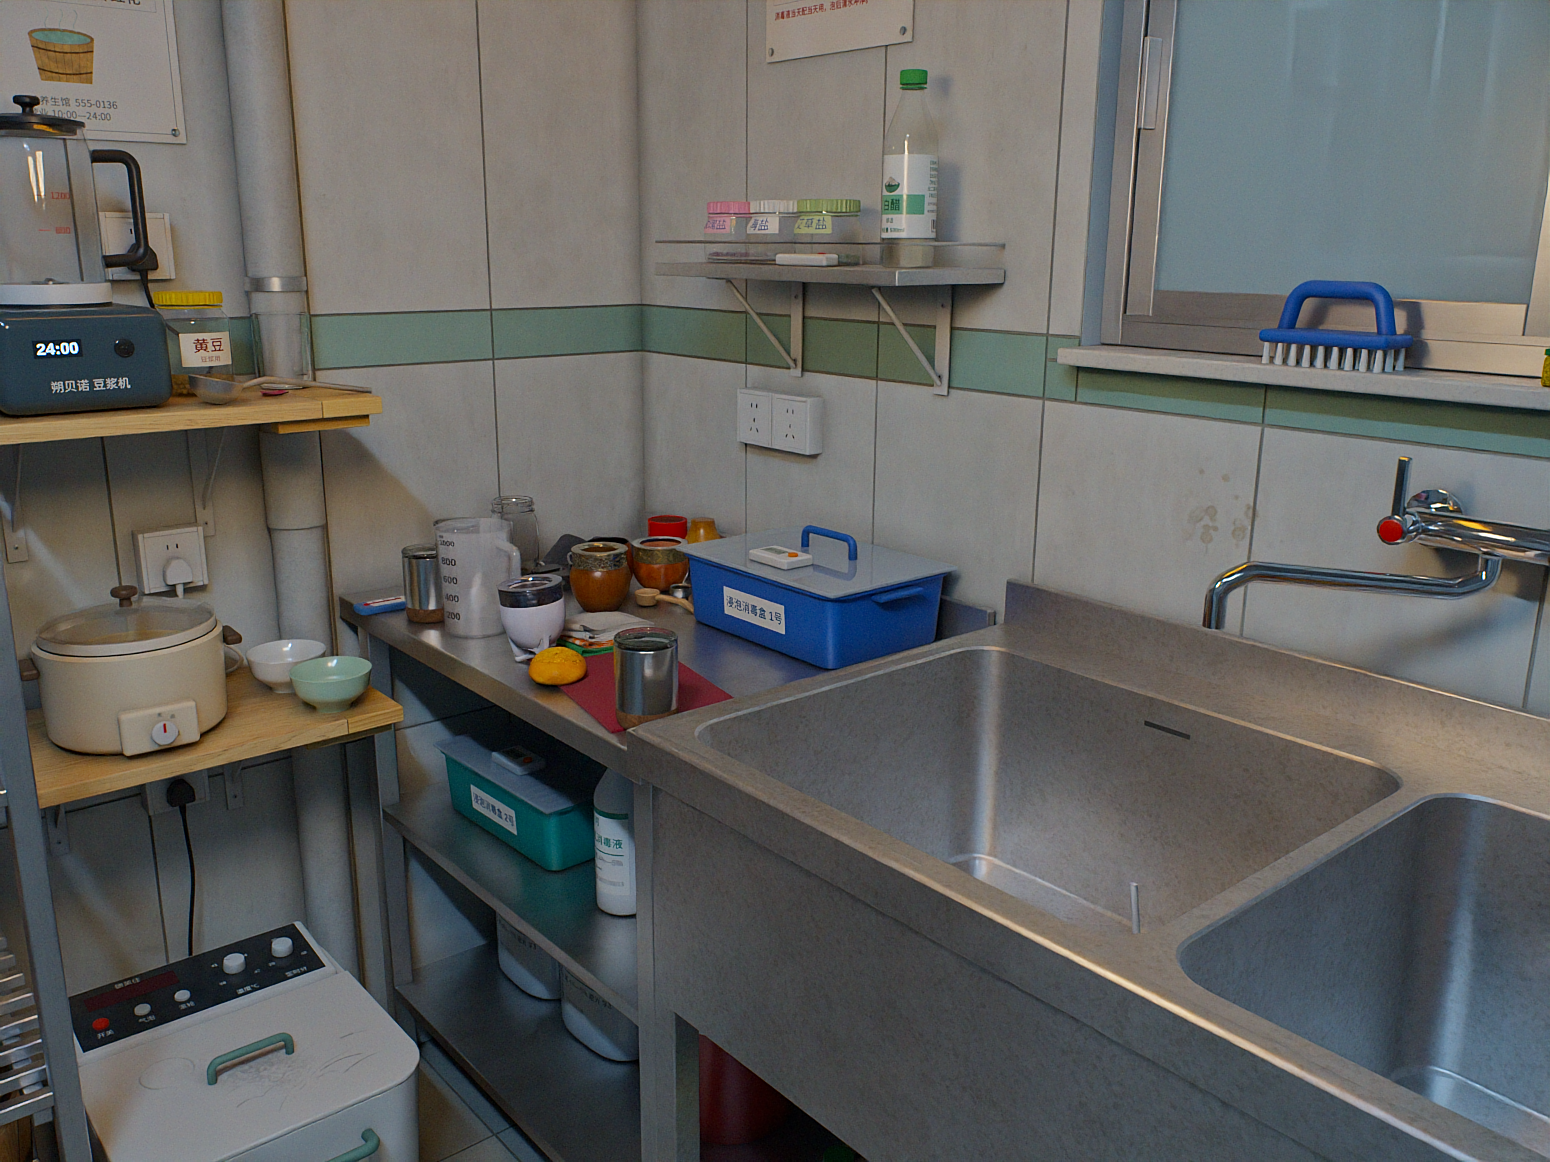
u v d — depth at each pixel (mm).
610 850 1716
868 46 1753
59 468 1723
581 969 1623
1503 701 1256
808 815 1131
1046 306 1599
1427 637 1303
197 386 1548
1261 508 1420
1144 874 1481
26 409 1439
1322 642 1390
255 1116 1590
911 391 1799
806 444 1943
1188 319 1495
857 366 1874
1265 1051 806
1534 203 1213
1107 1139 922
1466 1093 1208
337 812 2004
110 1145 1537
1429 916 1212
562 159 2113
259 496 1903
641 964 1498
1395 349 1320
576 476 2253
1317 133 1359
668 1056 1417
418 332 2012
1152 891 1476
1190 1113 862
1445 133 1263
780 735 1425
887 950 1077
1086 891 1549
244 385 1594
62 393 1456
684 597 1971
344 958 2059
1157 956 914
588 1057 1973
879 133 1769
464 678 1695
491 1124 2074
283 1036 1699
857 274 1563
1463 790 1196
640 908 1480
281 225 1771
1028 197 1594
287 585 1894
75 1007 1781
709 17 2005
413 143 1947
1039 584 1678
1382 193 1318
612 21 2122
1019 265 1621
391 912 2119
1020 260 1619
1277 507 1405
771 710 1410
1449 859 1201
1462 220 1264
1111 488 1568
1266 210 1415
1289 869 1043
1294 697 1405
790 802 1157
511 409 2144
